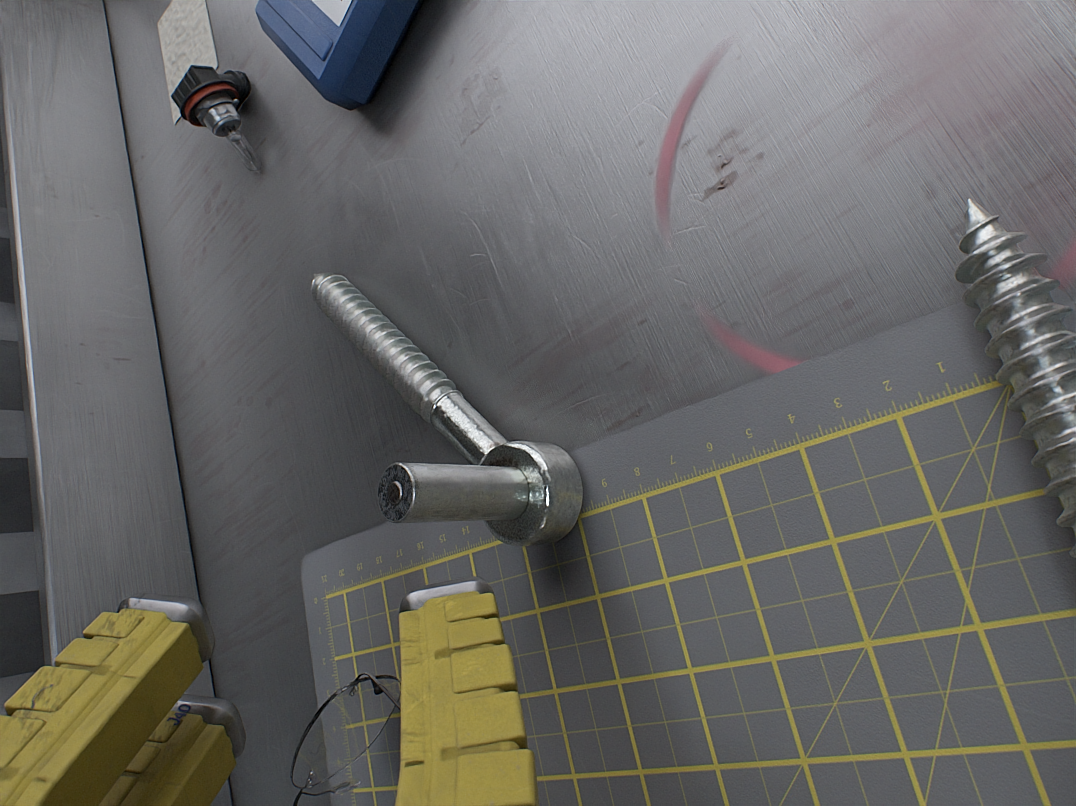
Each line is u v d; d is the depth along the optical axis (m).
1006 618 0.165
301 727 0.326
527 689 0.246
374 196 0.326
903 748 0.176
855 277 0.195
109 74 0.518
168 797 0.150
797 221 0.206
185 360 0.422
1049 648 0.160
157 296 0.452
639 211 0.239
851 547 0.187
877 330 0.190
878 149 0.194
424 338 0.298
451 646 0.141
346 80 0.313
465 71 0.296
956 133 0.183
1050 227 0.169
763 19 0.218
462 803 0.111
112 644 0.147
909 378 0.182
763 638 0.199
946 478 0.175
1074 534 0.159
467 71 0.296
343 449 0.324
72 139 0.469
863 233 0.195
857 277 0.194
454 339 0.287
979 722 0.167
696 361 0.221
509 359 0.268
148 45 0.493
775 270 0.209
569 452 0.244
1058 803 0.157
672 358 0.227
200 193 0.429
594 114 0.254
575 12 0.263
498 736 0.122
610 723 0.226
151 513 0.390
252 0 0.410
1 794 0.118
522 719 0.125
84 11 0.529
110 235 0.455
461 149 0.294
